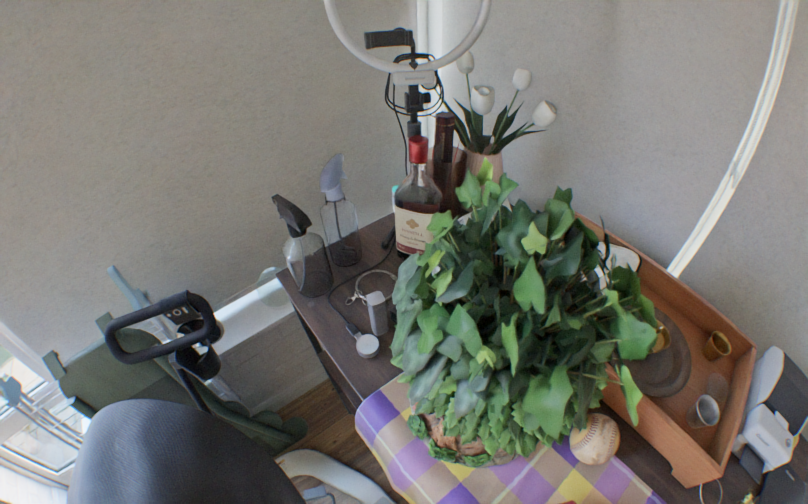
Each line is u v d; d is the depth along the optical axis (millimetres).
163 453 332
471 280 207
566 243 202
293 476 1133
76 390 540
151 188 658
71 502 232
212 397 835
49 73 339
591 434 333
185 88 580
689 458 282
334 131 915
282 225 999
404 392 466
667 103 463
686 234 556
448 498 353
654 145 536
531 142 816
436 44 951
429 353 245
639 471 335
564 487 344
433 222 277
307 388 1415
